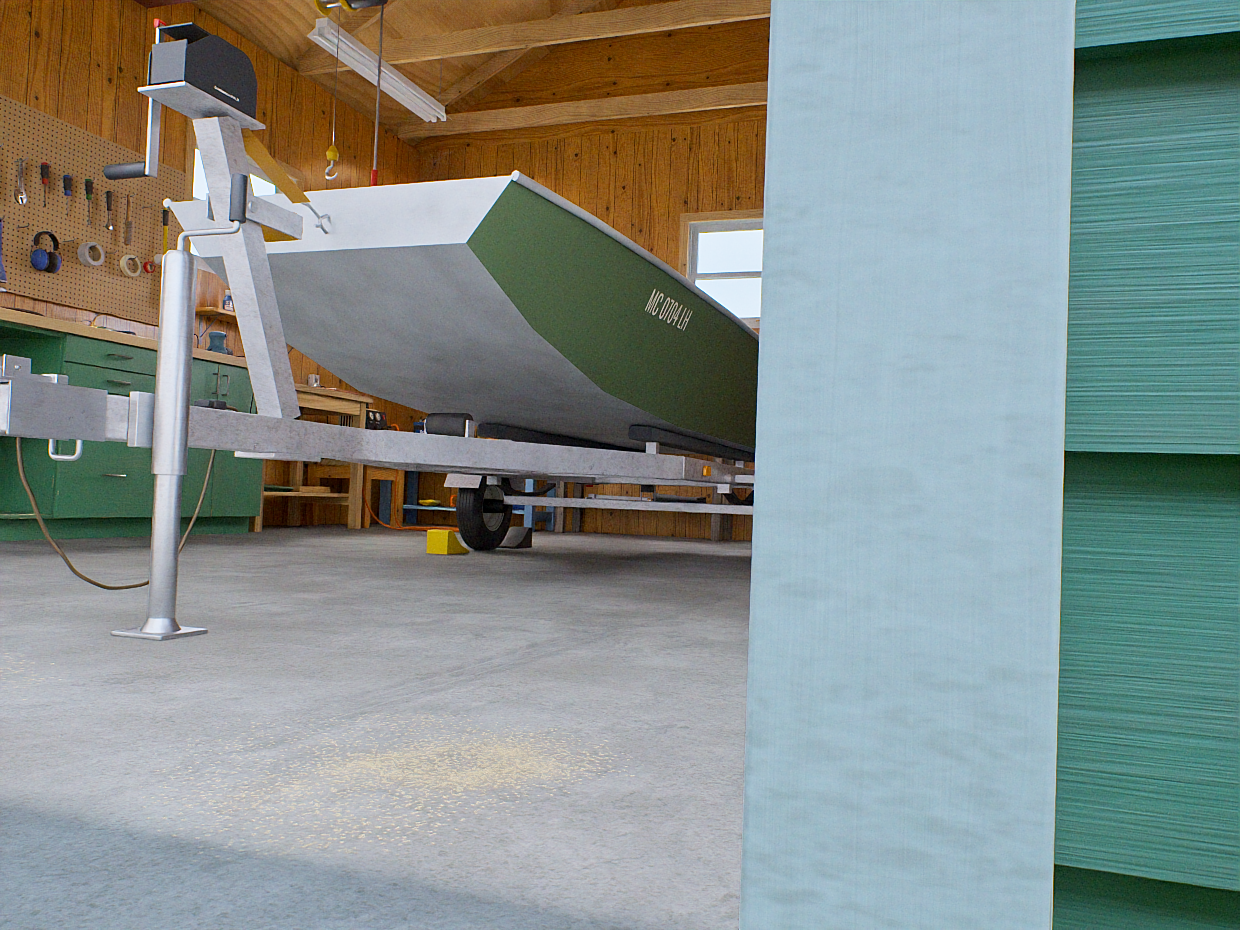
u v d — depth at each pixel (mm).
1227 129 278
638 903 671
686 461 3287
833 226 293
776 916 290
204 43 1865
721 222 7136
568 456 2877
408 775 949
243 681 1364
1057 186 273
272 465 6392
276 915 631
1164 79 285
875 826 282
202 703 1220
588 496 7089
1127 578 281
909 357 284
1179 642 274
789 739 291
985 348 278
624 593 2810
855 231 291
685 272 7164
